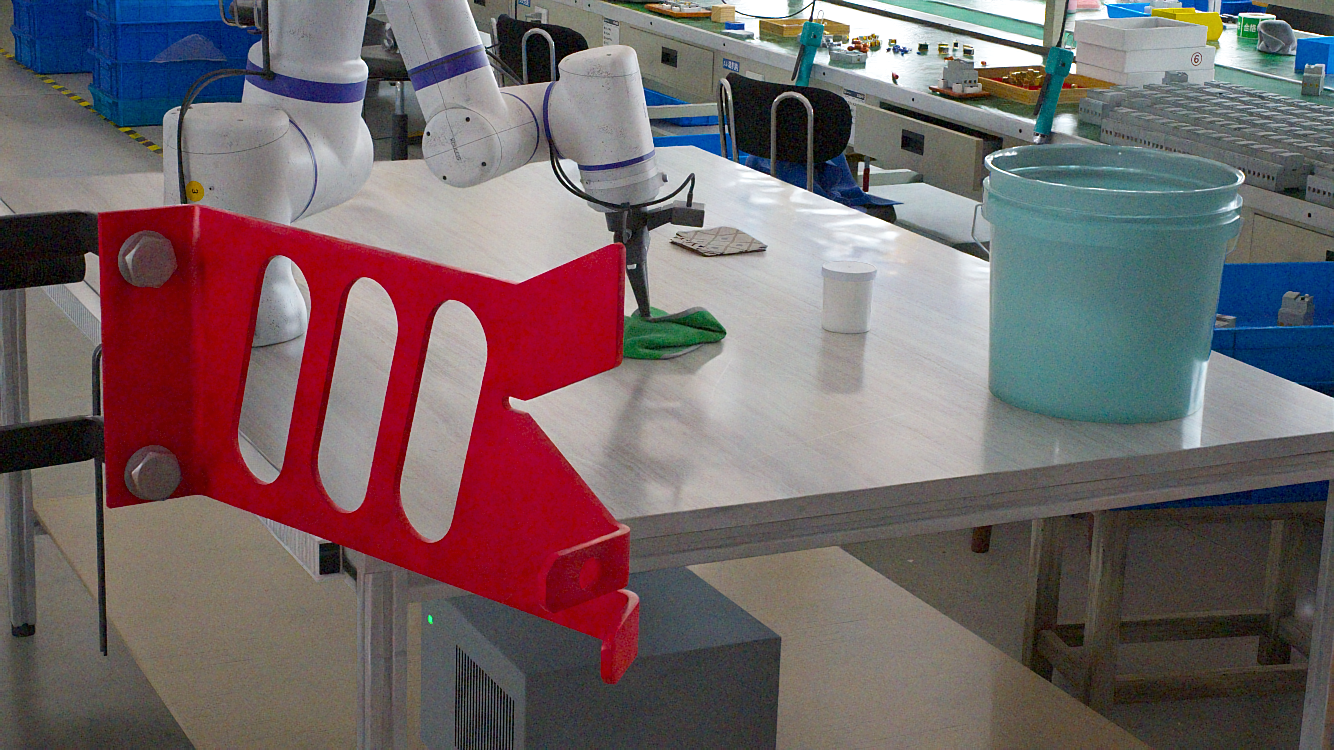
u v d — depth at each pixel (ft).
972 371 10.082
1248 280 13.379
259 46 10.421
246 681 11.275
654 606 10.270
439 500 8.235
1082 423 9.402
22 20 33.427
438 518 8.056
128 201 12.756
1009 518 8.883
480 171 9.634
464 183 9.674
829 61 19.510
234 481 6.081
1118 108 16.734
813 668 11.671
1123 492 9.123
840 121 16.889
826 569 13.012
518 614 10.125
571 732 9.660
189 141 9.866
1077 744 10.922
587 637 9.905
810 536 8.520
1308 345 12.073
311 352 5.794
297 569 12.725
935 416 9.423
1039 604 13.393
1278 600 13.753
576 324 5.200
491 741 9.906
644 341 10.117
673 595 10.404
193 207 5.979
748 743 10.053
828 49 20.185
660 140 19.353
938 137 17.573
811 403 9.536
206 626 11.913
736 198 13.406
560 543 5.354
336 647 11.712
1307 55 19.956
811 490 8.483
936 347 10.439
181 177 9.863
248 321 5.930
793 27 20.845
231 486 6.092
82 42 33.087
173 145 9.924
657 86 30.665
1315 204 14.432
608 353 5.154
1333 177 14.408
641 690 9.755
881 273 11.762
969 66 17.974
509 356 5.353
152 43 29.204
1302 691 13.042
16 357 13.299
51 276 6.967
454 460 8.668
